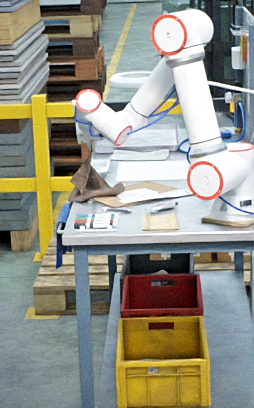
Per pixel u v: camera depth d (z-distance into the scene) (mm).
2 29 5679
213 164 3042
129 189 3659
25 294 5310
